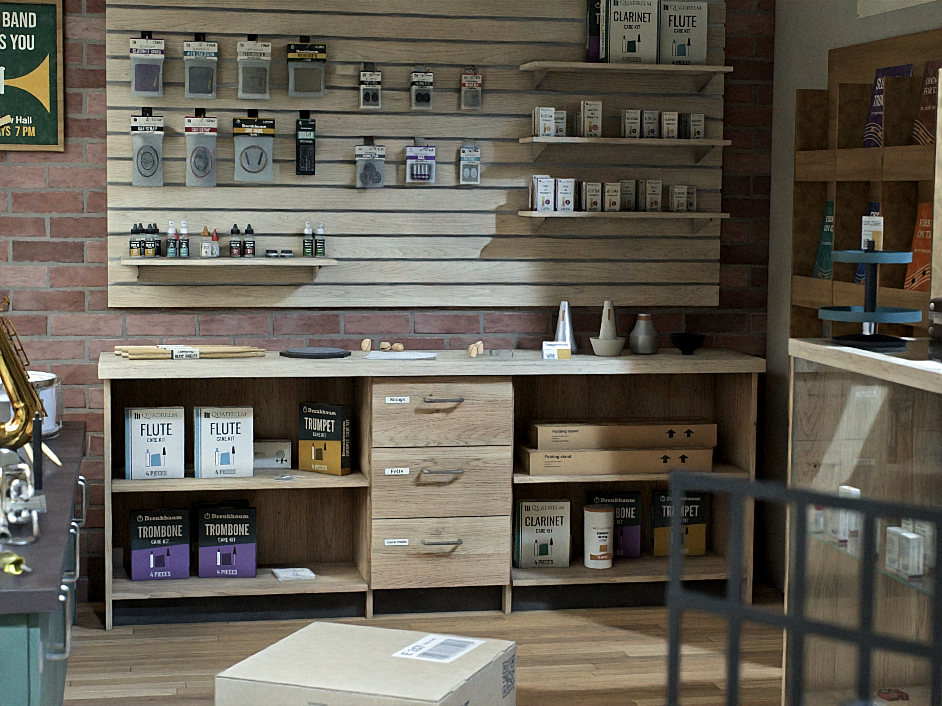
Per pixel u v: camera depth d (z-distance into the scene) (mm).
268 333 5489
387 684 3657
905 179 4507
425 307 5578
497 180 5565
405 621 5248
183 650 4891
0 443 4075
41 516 3660
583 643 5017
